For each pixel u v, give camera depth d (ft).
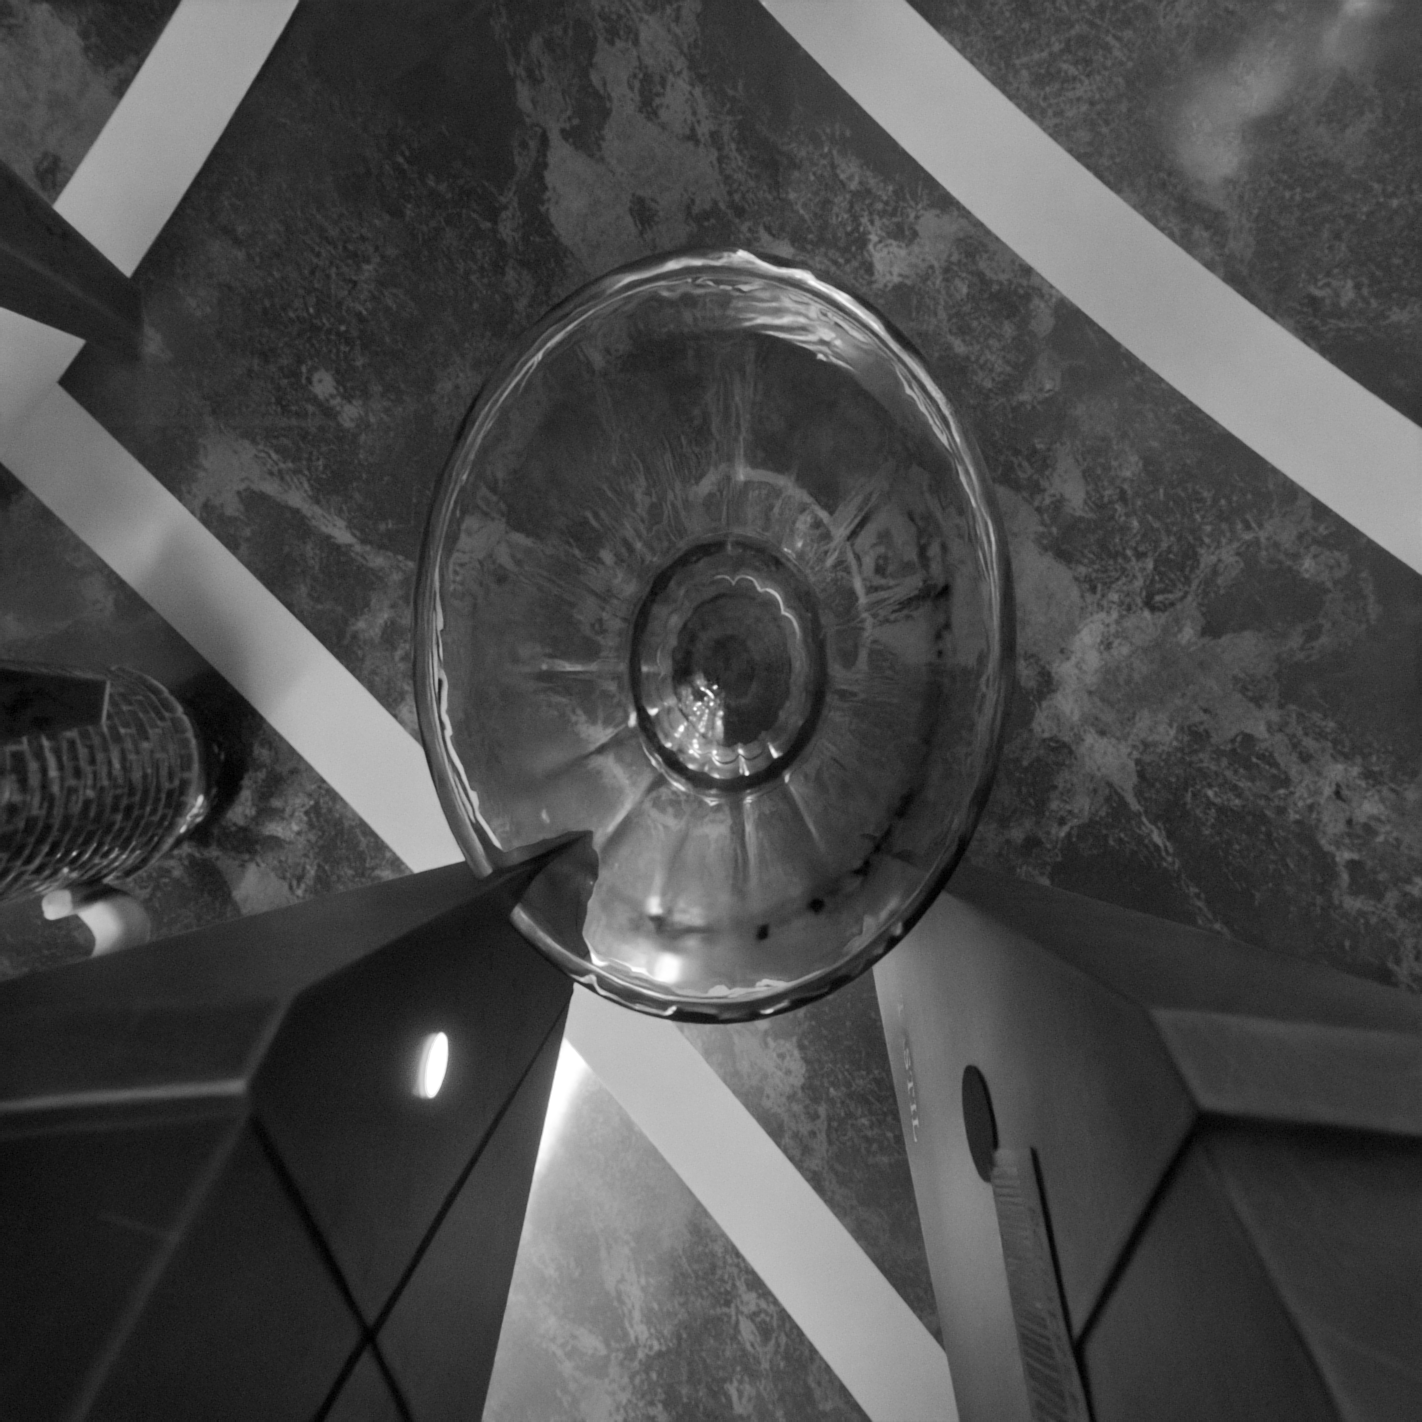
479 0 1.135
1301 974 0.184
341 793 1.109
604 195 1.117
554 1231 1.072
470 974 0.245
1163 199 1.072
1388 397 1.048
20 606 1.142
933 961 0.292
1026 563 1.065
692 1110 1.066
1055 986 0.187
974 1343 0.257
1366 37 1.065
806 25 1.107
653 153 1.115
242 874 1.113
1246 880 1.037
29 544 1.144
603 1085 1.074
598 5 1.125
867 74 1.100
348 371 1.129
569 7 1.127
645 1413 1.058
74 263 0.315
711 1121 1.064
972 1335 0.258
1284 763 1.039
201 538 1.132
